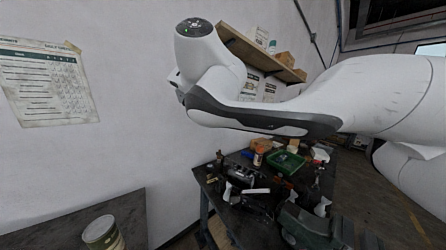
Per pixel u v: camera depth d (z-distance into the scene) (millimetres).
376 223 1191
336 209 1376
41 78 310
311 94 123
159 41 484
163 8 457
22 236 302
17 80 281
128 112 488
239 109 149
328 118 112
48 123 344
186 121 690
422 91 85
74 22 322
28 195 349
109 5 359
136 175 586
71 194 431
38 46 290
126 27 404
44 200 380
